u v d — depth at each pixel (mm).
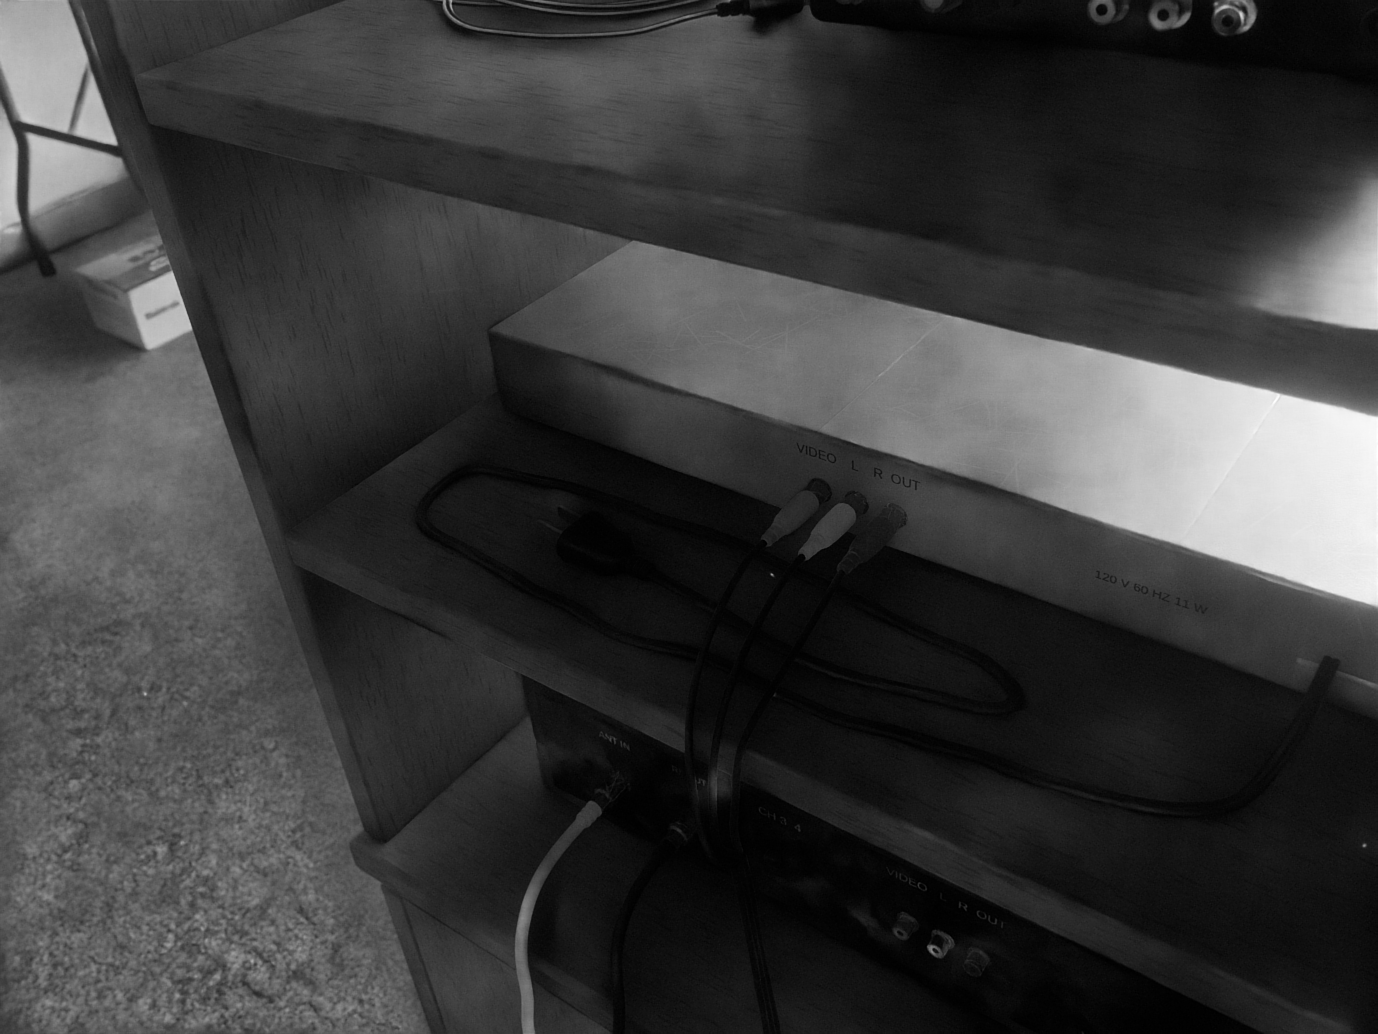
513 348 596
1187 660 462
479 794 718
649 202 339
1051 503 460
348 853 1400
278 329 536
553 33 445
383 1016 1234
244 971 1288
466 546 546
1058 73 379
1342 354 252
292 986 1271
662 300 611
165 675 1656
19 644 1729
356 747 650
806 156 342
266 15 489
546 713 662
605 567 521
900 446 497
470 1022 732
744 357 562
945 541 496
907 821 414
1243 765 422
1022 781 424
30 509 1994
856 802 423
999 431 500
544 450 607
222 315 512
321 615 604
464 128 381
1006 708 445
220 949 1311
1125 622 464
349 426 583
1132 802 409
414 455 612
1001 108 359
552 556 541
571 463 596
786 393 535
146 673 1663
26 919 1362
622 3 467
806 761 438
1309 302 259
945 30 400
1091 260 281
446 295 609
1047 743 436
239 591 1784
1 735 1591
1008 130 346
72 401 2263
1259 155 319
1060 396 516
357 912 1336
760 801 591
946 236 296
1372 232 281
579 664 486
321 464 577
